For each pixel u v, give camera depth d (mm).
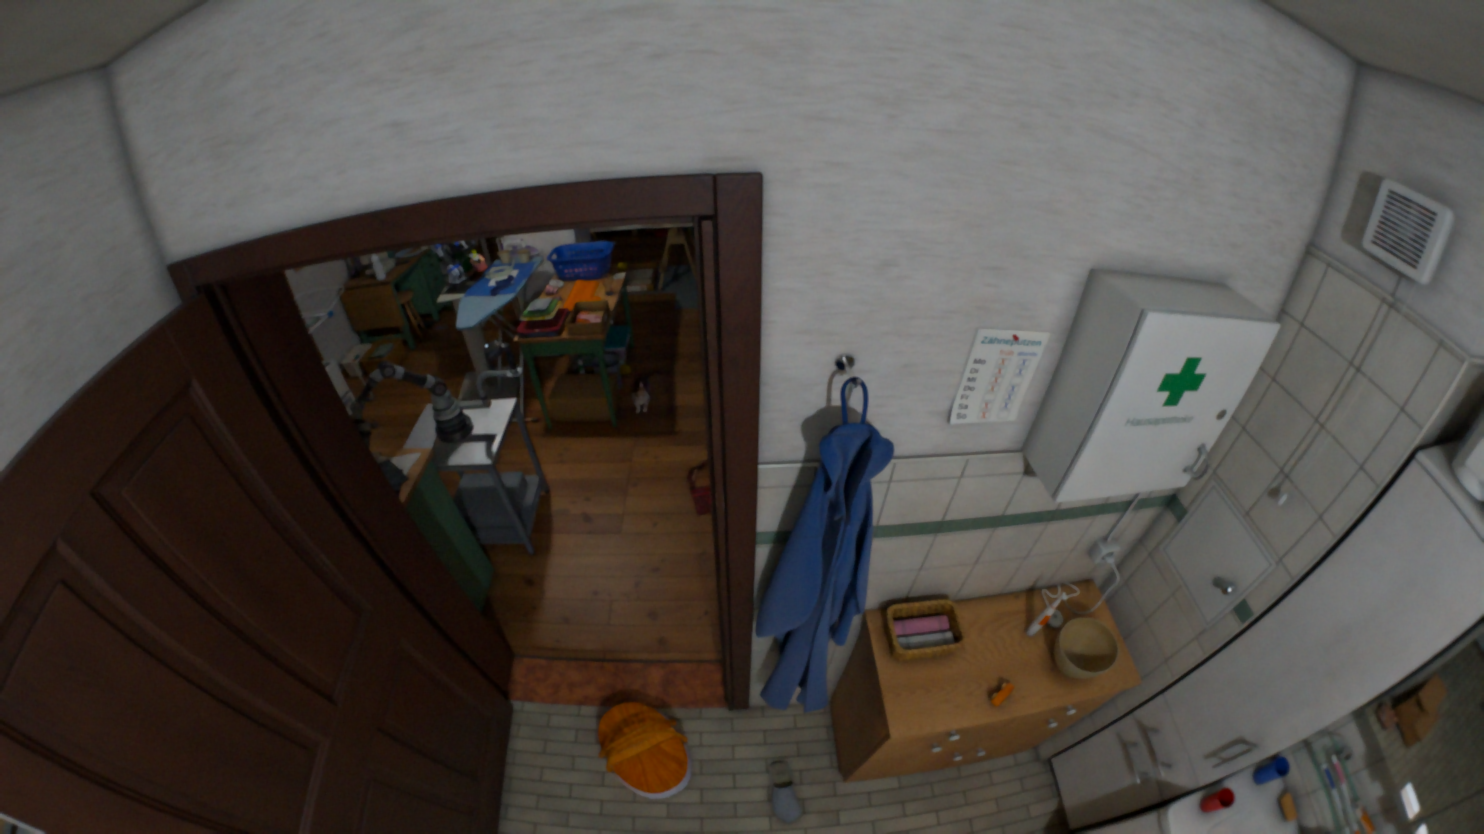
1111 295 694
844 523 862
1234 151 571
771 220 699
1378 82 360
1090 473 832
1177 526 1123
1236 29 433
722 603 1317
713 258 715
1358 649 500
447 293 3287
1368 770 464
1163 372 684
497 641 1966
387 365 1899
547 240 3726
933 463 1014
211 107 491
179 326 611
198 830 400
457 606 1682
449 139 596
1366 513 572
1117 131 584
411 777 1085
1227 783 788
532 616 2293
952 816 1488
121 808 284
